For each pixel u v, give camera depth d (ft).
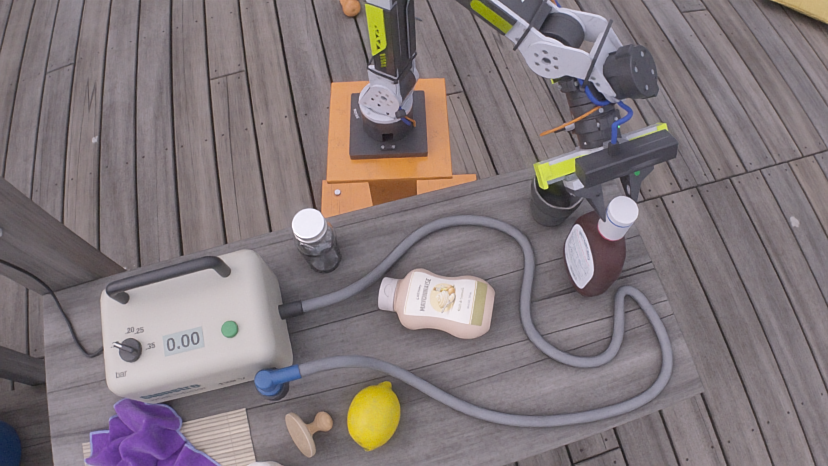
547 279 2.901
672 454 4.409
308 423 2.573
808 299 4.999
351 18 6.340
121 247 5.085
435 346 2.744
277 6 6.435
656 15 6.520
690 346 4.806
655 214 5.351
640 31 6.387
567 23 1.942
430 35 6.237
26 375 3.628
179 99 5.824
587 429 2.585
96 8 6.496
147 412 2.529
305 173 5.461
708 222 5.327
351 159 3.125
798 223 5.351
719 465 4.358
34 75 6.022
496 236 2.996
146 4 6.489
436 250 2.955
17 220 2.126
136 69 6.066
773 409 4.554
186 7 6.440
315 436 2.549
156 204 5.284
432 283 2.689
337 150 3.150
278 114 5.743
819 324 4.891
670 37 6.368
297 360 2.698
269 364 2.350
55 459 2.420
